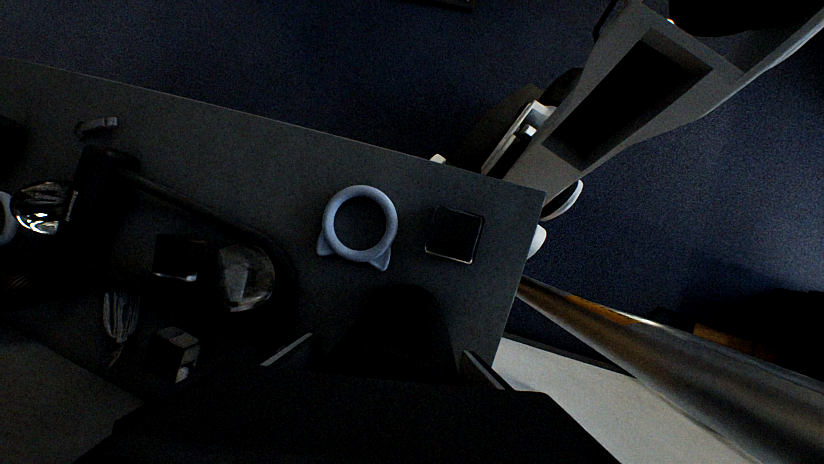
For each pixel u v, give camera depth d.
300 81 1.074
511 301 0.206
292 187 0.227
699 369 0.149
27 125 0.264
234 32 1.111
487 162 0.427
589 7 0.951
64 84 0.258
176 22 1.146
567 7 0.960
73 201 0.212
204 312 0.225
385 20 1.037
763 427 0.109
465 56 1.002
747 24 0.186
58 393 0.215
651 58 0.235
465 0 0.981
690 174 0.909
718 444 0.525
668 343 0.179
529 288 0.422
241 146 0.233
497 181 0.208
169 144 0.242
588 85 0.253
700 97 0.211
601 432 0.469
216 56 1.120
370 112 1.040
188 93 1.133
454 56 1.006
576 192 0.382
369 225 0.219
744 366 0.136
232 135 0.234
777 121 0.873
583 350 0.945
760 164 0.880
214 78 1.119
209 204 0.236
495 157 0.402
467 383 0.100
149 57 1.160
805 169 0.860
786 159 0.868
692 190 0.907
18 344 0.246
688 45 0.197
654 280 0.920
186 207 0.216
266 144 0.230
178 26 1.145
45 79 0.262
